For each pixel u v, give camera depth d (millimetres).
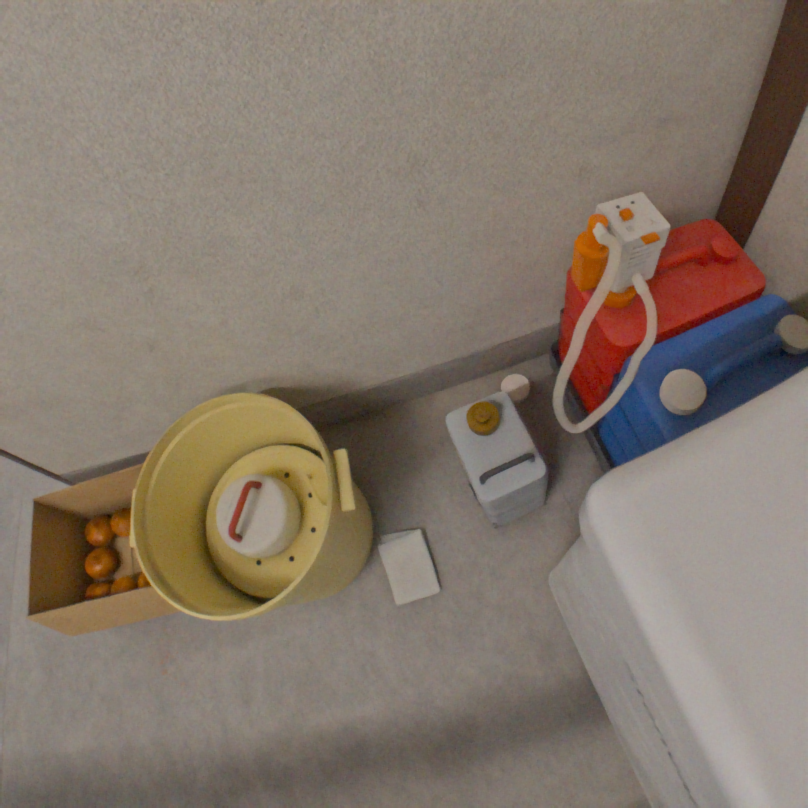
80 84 336
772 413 150
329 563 601
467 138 587
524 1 477
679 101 677
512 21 491
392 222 639
